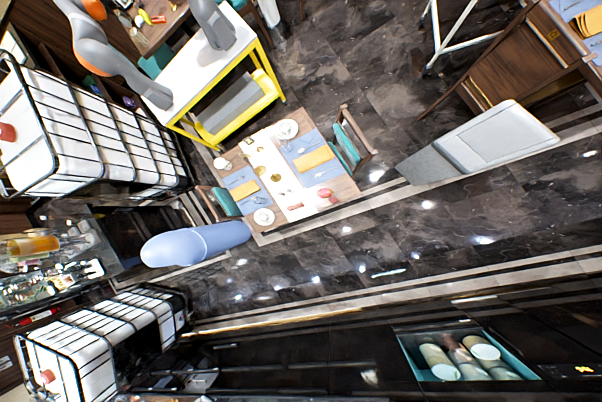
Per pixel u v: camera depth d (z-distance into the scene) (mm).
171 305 2178
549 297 1173
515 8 1163
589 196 1183
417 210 1501
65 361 1452
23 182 1244
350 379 1118
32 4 1401
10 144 1212
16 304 2843
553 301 1137
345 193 959
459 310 1329
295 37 1599
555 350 900
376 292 1705
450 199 1420
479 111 991
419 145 1431
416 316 1422
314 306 1932
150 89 1118
